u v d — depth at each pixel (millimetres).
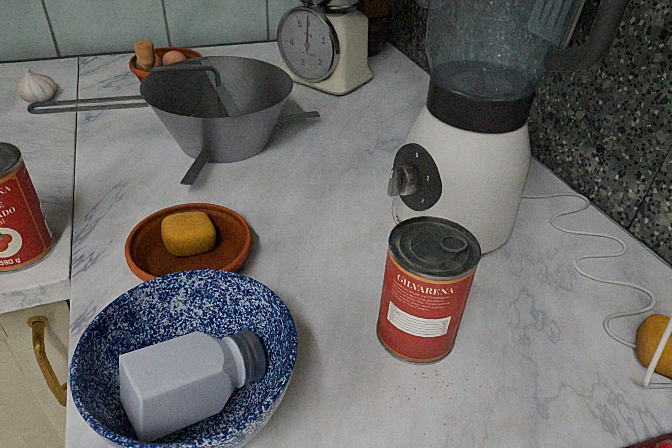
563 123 681
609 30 369
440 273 390
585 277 549
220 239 559
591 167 651
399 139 768
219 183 655
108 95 837
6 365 610
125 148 711
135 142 725
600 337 485
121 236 566
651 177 573
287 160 706
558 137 695
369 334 475
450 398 425
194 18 992
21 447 699
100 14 930
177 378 336
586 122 645
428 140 508
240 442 319
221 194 637
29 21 897
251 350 379
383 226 602
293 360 342
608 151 622
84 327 465
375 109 844
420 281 389
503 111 467
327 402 417
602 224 625
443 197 515
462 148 489
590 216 637
